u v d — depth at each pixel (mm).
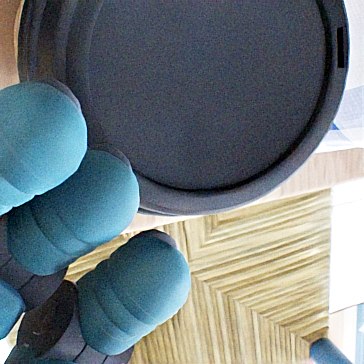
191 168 105
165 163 103
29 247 78
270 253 638
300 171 248
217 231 602
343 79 108
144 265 84
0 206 67
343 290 1350
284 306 666
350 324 1390
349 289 1358
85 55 89
